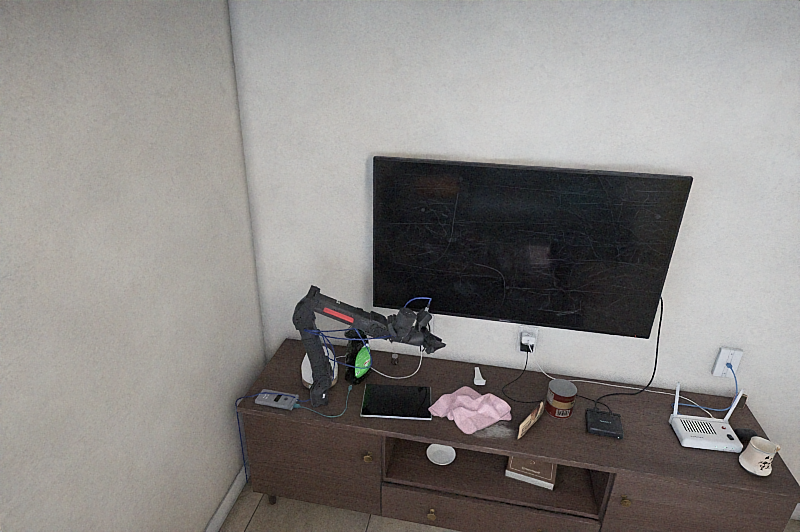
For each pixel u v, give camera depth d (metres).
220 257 1.743
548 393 1.736
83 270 1.145
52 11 1.000
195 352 1.646
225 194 1.734
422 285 1.785
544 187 1.559
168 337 1.491
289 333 2.137
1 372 0.969
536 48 1.507
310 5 1.583
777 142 1.483
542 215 1.596
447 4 1.505
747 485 1.484
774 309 1.688
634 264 1.603
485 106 1.604
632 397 1.836
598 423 1.672
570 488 1.764
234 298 1.874
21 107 0.955
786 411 1.832
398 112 1.665
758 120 1.470
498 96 1.584
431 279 1.768
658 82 1.480
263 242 1.976
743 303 1.700
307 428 1.739
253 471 1.887
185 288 1.553
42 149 1.009
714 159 1.536
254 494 2.071
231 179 1.765
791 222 1.566
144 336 1.382
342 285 1.986
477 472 1.820
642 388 1.884
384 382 1.888
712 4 1.377
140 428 1.404
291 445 1.790
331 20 1.589
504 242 1.659
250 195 1.902
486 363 2.003
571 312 1.715
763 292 1.672
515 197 1.590
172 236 1.462
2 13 0.901
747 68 1.422
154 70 1.314
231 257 1.821
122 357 1.303
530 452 1.586
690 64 1.446
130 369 1.338
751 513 1.518
